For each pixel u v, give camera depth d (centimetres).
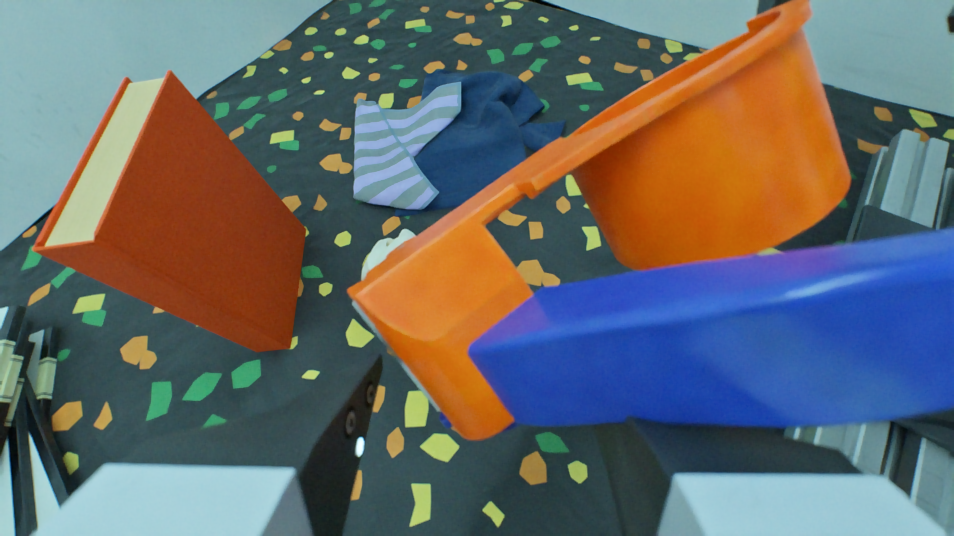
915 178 36.2
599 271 38.3
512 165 44.9
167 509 6.3
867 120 44.2
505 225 41.9
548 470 30.5
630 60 53.0
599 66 53.0
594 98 50.1
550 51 55.5
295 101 55.5
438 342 10.2
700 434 8.1
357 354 36.5
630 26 56.1
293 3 62.9
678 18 51.8
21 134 44.2
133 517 6.2
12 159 44.9
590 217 41.4
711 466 7.2
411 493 30.6
